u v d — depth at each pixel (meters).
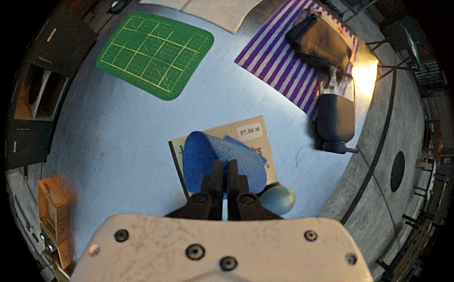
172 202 0.299
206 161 0.198
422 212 1.833
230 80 0.291
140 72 0.267
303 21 0.256
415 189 1.728
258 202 0.079
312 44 0.266
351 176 1.365
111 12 0.937
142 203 0.292
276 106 0.304
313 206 0.333
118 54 0.255
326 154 0.325
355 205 1.412
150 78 0.271
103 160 0.275
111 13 0.940
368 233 1.530
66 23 0.409
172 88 0.278
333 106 0.259
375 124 1.362
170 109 0.284
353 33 0.311
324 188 0.332
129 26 0.249
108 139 0.274
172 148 0.197
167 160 0.291
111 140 0.275
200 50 0.276
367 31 1.271
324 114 0.275
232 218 0.087
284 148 0.312
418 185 1.752
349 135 0.267
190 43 0.272
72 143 0.260
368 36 1.277
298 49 0.270
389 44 1.346
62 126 0.251
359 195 1.406
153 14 0.253
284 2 0.282
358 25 1.247
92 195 0.277
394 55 1.372
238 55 0.286
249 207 0.076
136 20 0.249
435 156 1.249
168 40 0.266
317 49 0.270
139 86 0.270
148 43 0.262
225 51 0.284
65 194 0.265
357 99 0.325
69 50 0.638
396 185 1.530
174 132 0.288
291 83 0.301
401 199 1.618
